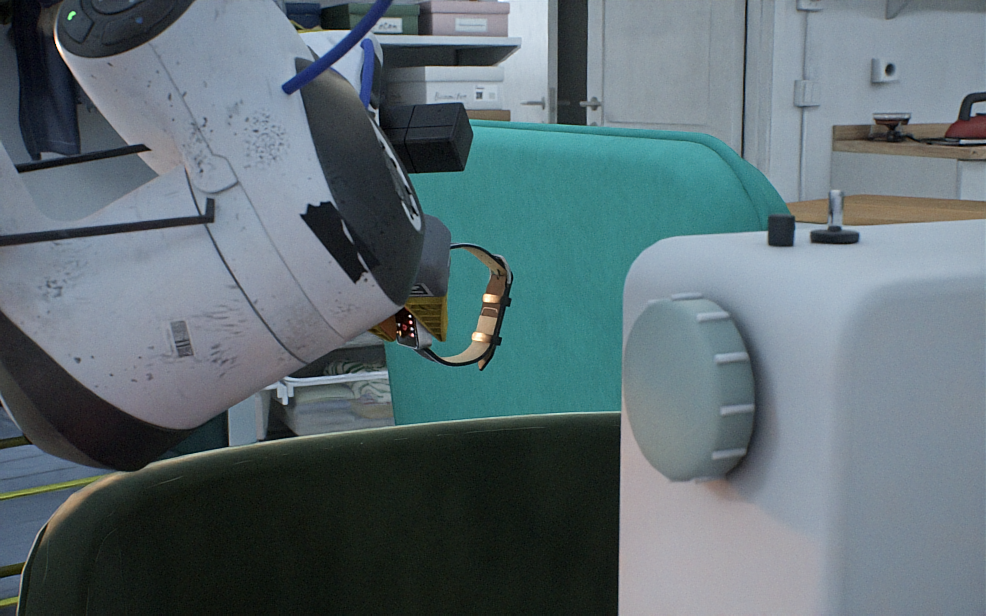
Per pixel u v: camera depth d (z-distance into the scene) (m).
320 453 0.843
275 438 3.546
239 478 0.813
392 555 0.863
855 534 0.398
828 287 0.401
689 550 0.469
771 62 4.004
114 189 3.272
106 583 0.733
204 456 0.813
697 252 0.473
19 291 0.484
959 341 0.403
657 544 0.489
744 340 0.428
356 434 0.865
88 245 0.502
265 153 0.491
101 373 0.493
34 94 2.727
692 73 4.311
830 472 0.394
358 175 0.497
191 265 0.488
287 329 0.501
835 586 0.400
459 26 3.165
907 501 0.405
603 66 4.819
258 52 0.508
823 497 0.397
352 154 0.500
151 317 0.490
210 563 0.800
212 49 0.495
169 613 0.777
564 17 5.426
